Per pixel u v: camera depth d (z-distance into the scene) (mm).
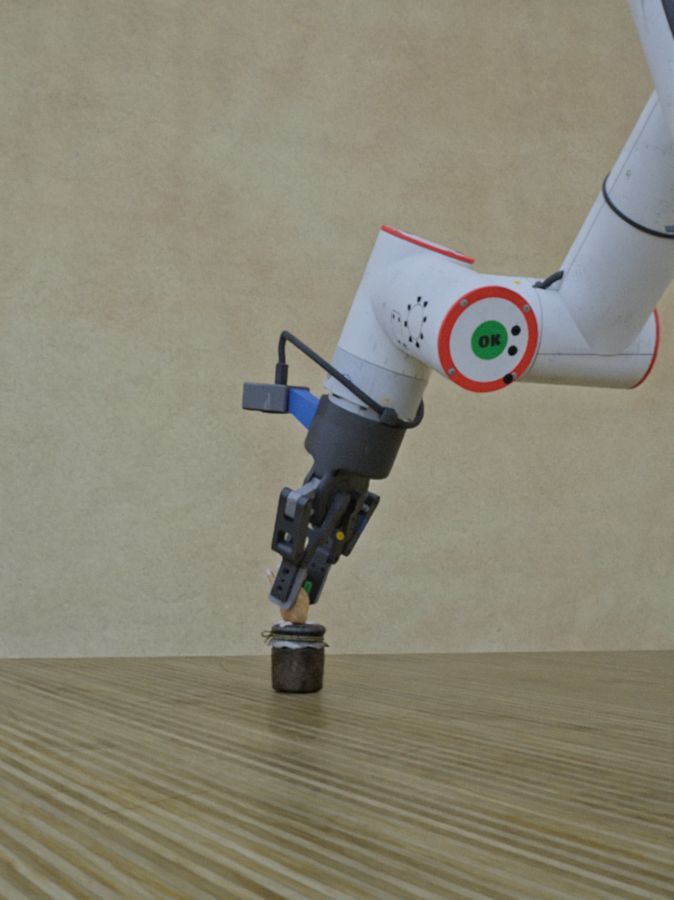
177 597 1798
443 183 1988
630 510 2100
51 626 1728
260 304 1863
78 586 1745
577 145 2087
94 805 727
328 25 1922
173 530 1799
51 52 1758
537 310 1165
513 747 973
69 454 1747
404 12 1973
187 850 624
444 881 574
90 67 1779
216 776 826
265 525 1853
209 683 1389
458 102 2004
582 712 1196
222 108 1852
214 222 1840
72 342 1754
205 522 1818
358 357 1250
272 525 1857
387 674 1527
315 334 1895
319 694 1303
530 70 2058
